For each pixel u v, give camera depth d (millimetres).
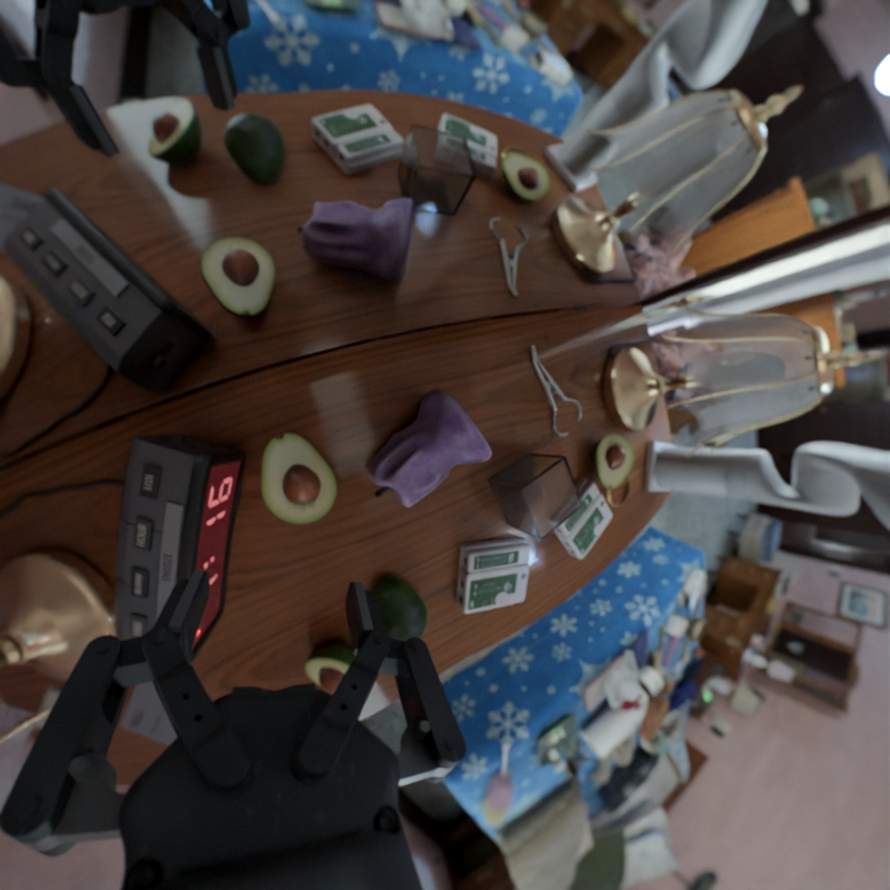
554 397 408
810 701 1039
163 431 218
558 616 1054
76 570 158
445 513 340
